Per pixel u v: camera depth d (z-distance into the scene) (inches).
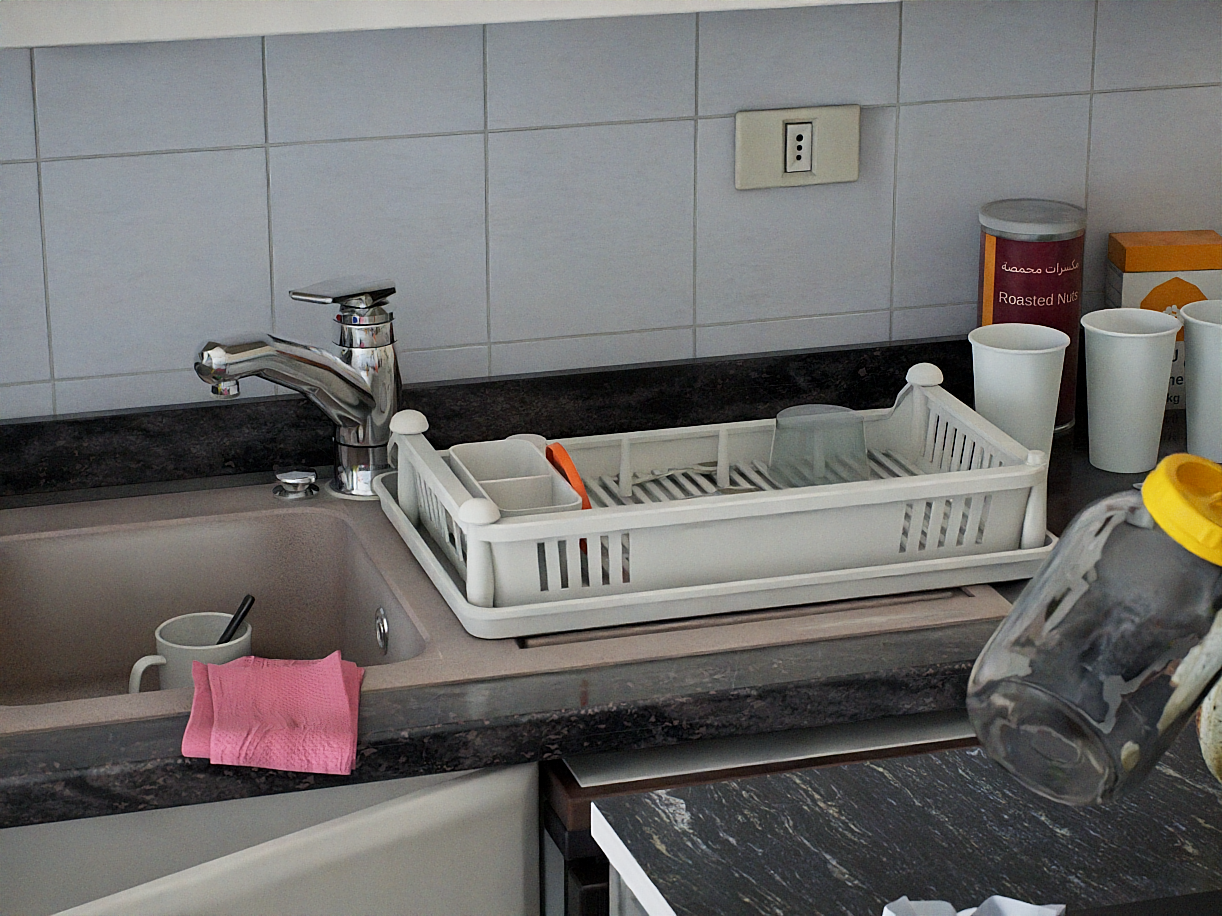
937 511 94.45
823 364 111.55
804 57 108.36
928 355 112.74
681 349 110.52
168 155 102.55
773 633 91.13
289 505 102.33
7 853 84.13
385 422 102.43
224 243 104.10
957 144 111.26
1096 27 111.50
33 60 100.22
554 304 108.46
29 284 102.51
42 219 101.98
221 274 104.41
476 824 86.21
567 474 92.84
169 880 79.97
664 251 109.09
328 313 106.03
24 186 101.41
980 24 110.02
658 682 87.97
